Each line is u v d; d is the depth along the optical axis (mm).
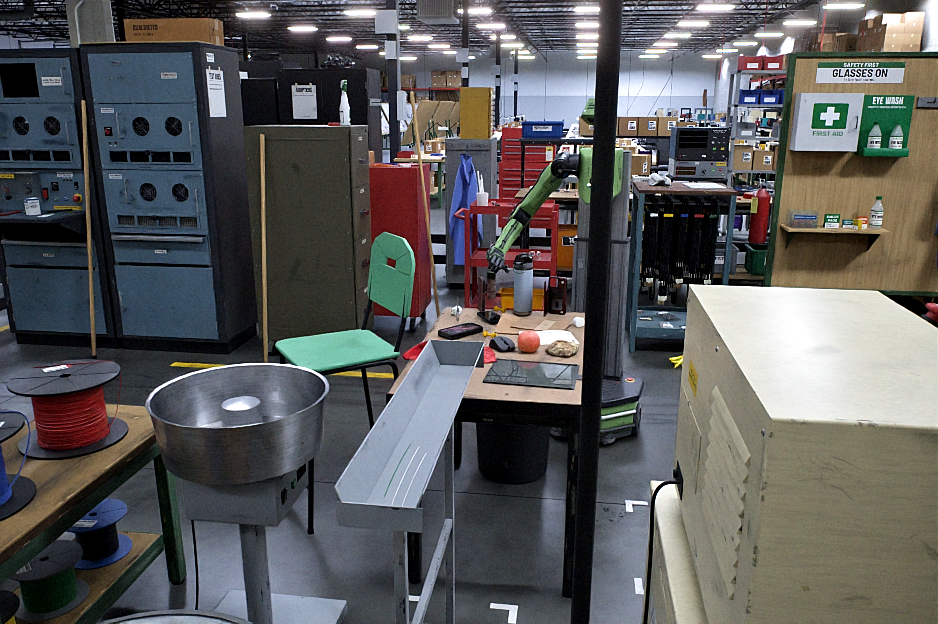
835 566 786
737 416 901
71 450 2139
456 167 6382
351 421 3884
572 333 2942
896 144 4472
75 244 4788
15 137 4660
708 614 1024
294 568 2645
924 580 776
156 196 4654
